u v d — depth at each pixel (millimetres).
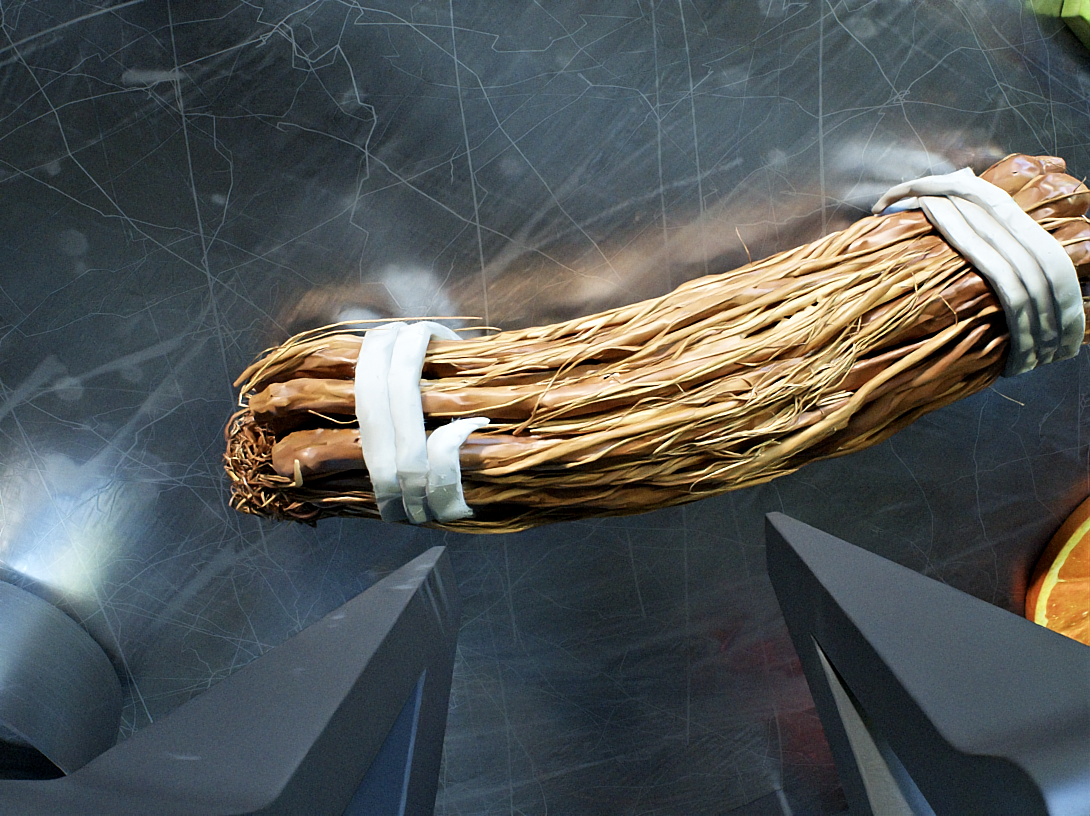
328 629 100
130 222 166
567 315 181
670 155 170
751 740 233
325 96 160
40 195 162
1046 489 208
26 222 164
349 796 82
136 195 164
